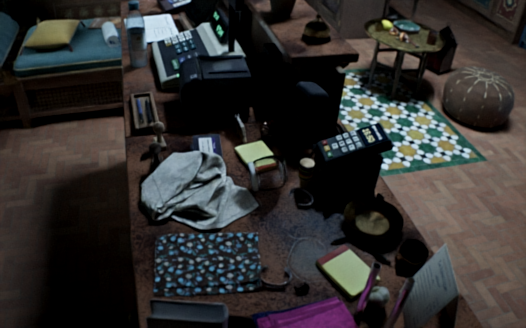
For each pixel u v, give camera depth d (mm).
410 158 2690
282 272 854
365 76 3511
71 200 2291
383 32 3132
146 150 1135
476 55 4018
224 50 1401
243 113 1263
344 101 3186
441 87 3446
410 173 2579
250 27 1633
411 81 3493
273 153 1145
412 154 2723
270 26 1294
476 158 2723
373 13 3981
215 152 1111
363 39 4113
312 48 1182
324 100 1094
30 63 2560
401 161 2665
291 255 888
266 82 1437
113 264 1984
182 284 817
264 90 1396
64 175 2444
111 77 2728
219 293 809
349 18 3960
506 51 4170
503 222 2281
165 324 599
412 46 2965
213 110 1242
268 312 767
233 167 1095
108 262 1991
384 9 4057
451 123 3033
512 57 4064
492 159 2723
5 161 2519
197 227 930
